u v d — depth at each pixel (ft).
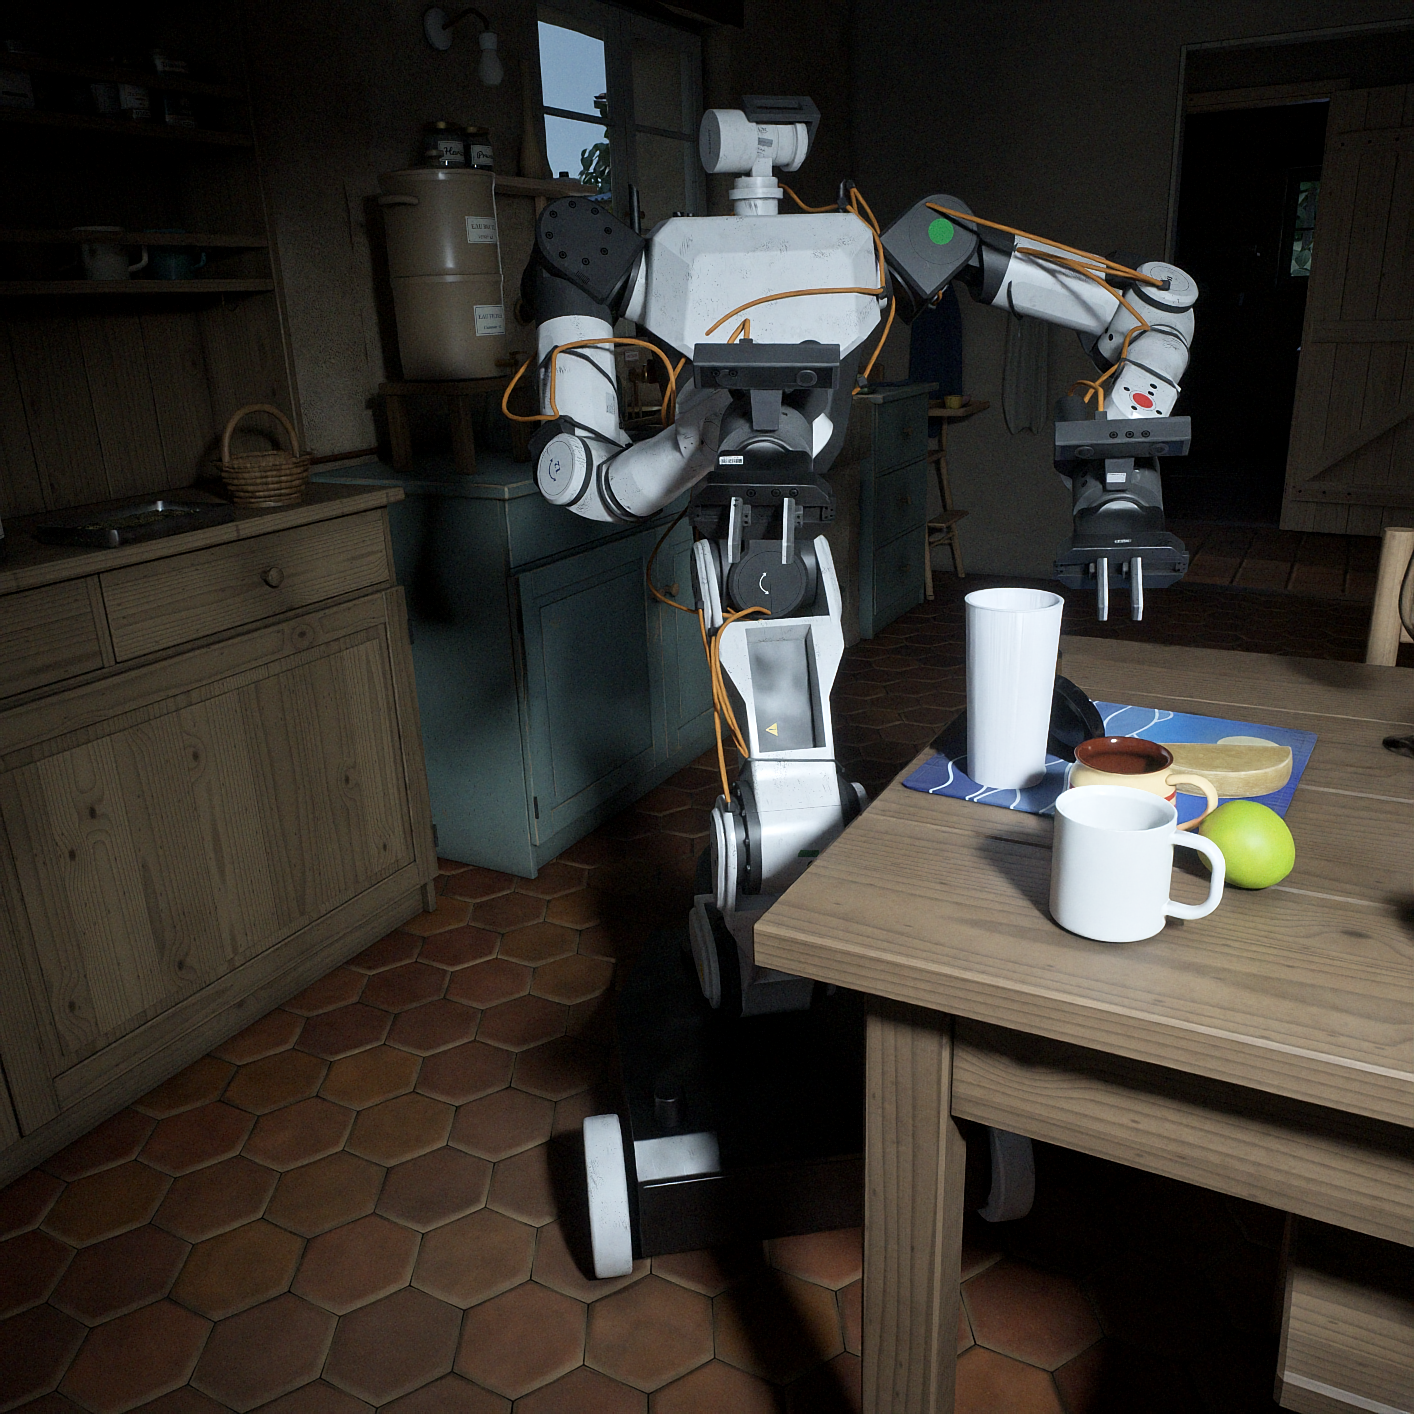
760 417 3.388
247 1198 5.653
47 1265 5.291
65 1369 4.774
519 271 10.572
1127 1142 2.867
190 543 6.044
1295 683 4.596
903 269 4.577
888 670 13.224
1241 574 16.945
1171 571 3.799
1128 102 14.817
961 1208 3.362
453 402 8.107
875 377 16.656
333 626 7.048
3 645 5.361
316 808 7.121
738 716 4.922
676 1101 4.969
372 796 7.534
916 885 3.140
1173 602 15.591
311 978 7.431
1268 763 3.571
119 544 5.690
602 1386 4.598
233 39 6.797
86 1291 5.138
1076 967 2.734
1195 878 3.121
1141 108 14.769
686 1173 4.866
